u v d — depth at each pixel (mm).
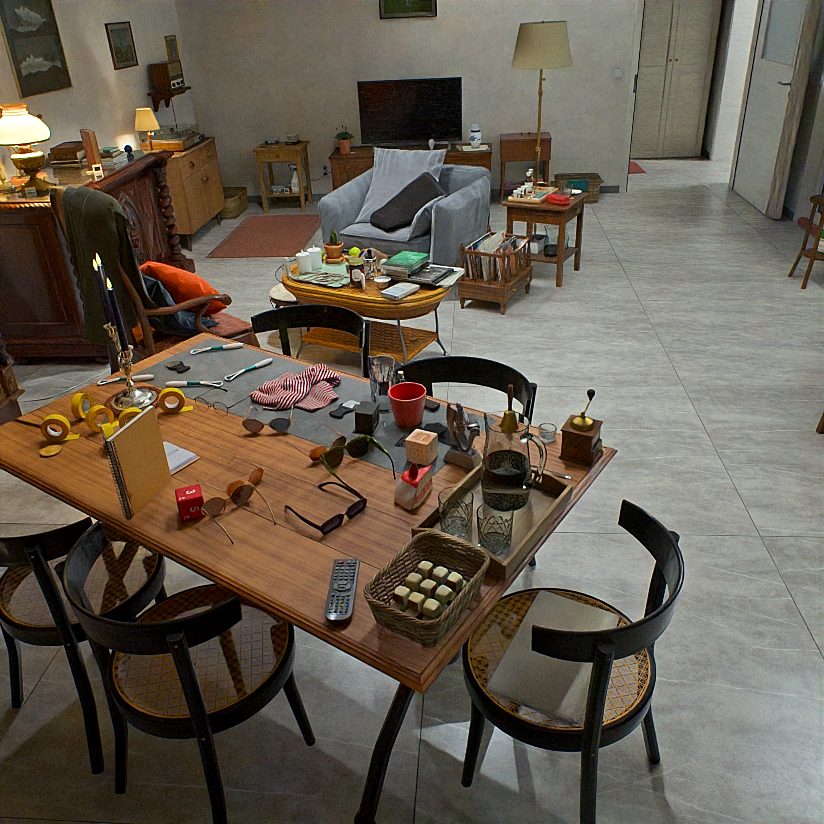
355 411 1969
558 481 1748
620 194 7295
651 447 3317
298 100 7187
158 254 5249
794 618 2401
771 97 6280
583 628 1785
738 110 8135
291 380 2279
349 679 2268
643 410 3607
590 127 7084
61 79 4982
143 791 1977
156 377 2440
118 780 1953
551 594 1894
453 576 1461
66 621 1840
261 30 6916
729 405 3611
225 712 1640
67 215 3080
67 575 1597
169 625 1457
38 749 2105
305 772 2003
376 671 2290
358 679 2266
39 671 2353
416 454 1908
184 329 3426
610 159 7210
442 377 2482
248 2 6813
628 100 6930
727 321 4491
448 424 1875
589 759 1543
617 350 4208
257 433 2096
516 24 6717
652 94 8368
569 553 2724
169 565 2768
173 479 1912
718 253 5602
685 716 2101
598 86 6907
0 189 4133
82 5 5271
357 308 3821
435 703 2177
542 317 4678
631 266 5438
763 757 1981
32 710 2223
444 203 4712
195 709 1562
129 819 1911
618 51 6754
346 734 2100
